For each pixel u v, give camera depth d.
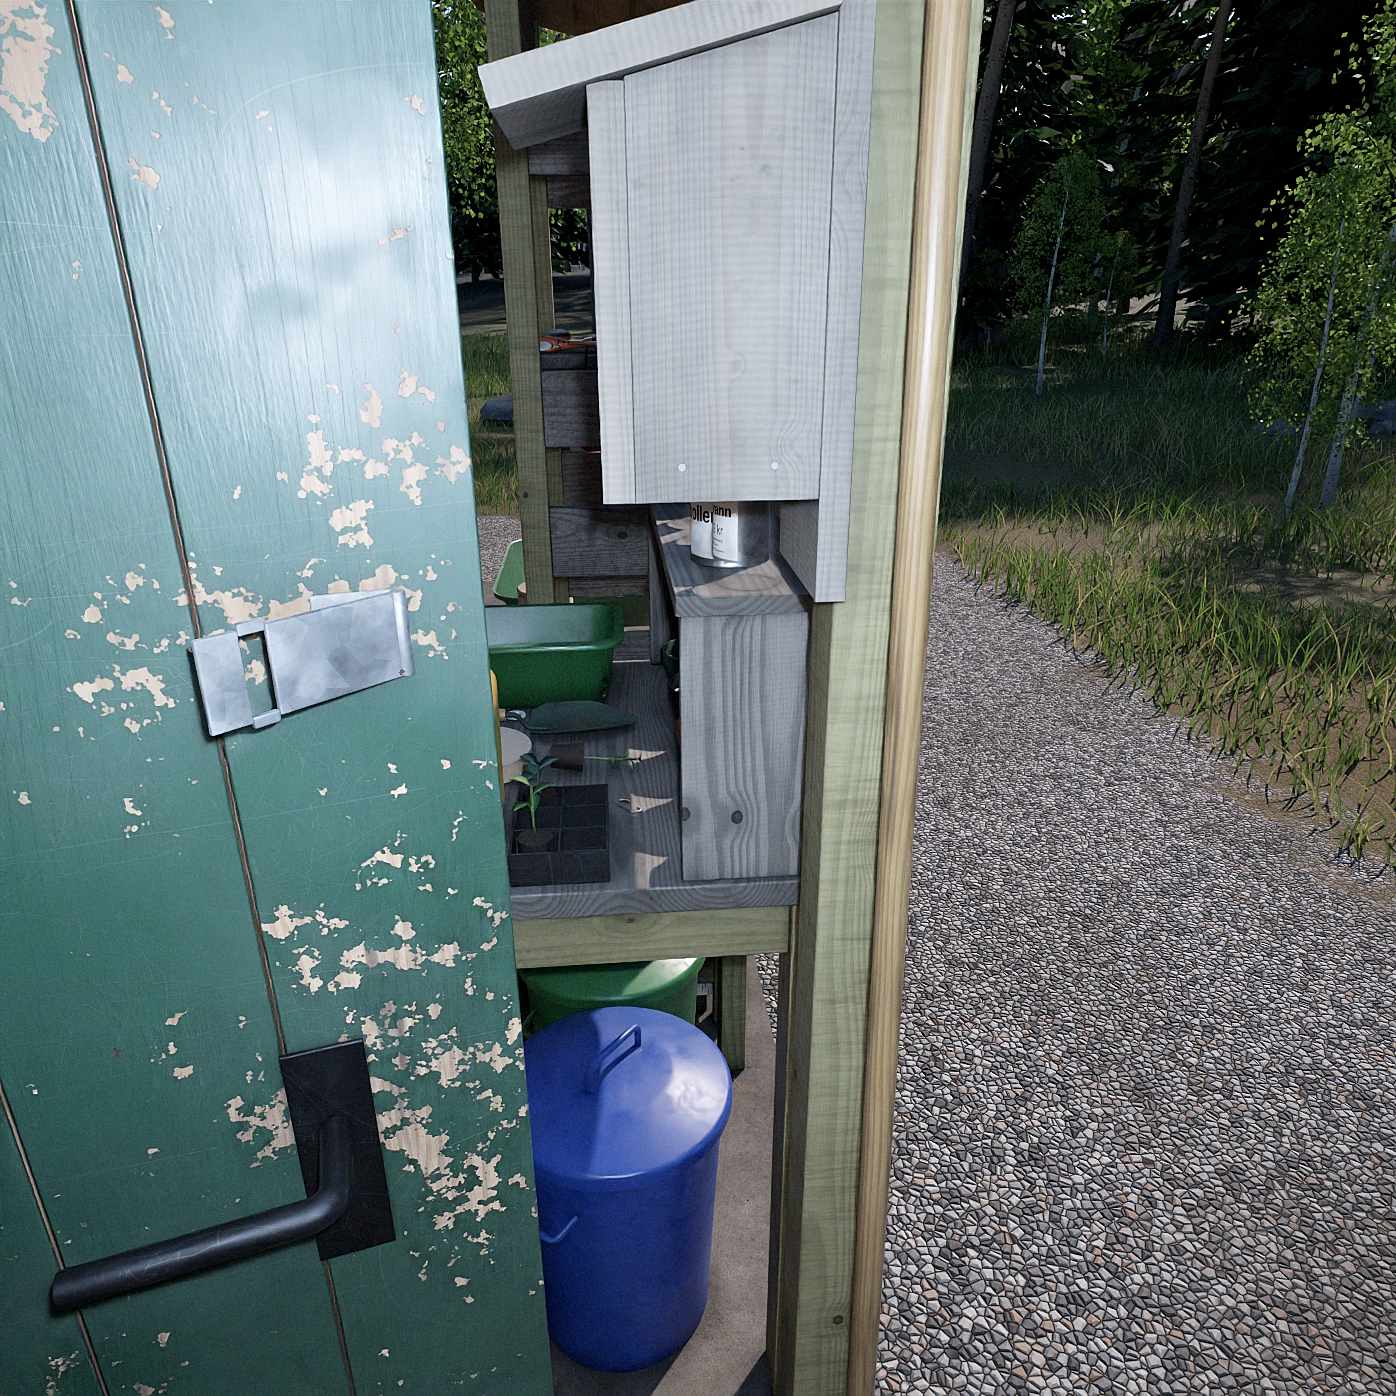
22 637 0.388
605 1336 1.400
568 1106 1.327
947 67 0.542
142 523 0.388
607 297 0.595
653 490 0.641
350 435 0.401
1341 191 5.646
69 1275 0.432
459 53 12.879
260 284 0.372
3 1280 0.485
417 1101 0.528
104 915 0.438
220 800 0.436
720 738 1.013
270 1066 0.492
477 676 0.455
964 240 17.221
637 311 0.600
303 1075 0.496
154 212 0.354
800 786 1.043
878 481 0.689
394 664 0.431
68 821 0.418
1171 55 18.537
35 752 0.404
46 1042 0.449
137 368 0.369
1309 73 15.103
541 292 2.136
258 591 0.411
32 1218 0.478
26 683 0.394
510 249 1.528
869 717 0.757
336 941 0.479
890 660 0.663
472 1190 0.563
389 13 0.355
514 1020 0.530
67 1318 0.505
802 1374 1.038
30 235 0.344
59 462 0.371
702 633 0.969
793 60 0.558
